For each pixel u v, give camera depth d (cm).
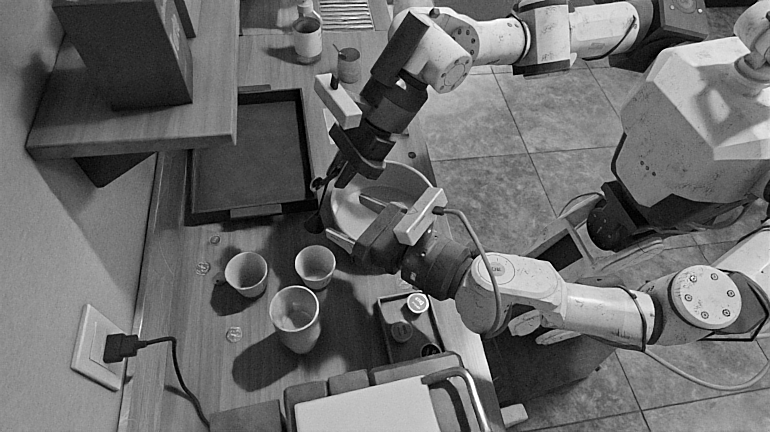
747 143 66.4
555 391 168.7
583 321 58.9
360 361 79.3
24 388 43.3
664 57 77.3
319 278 87.0
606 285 154.6
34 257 46.7
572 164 232.7
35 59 50.3
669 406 168.7
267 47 124.8
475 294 59.8
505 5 309.2
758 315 55.0
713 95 70.7
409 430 50.2
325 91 61.1
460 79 63.3
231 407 73.7
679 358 179.2
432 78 60.5
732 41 77.4
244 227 92.6
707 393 172.3
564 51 74.4
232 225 92.6
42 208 48.9
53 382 47.9
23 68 48.0
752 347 184.0
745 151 66.8
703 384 57.7
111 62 45.1
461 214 57.1
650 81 77.8
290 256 89.7
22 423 42.6
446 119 244.3
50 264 49.4
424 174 103.7
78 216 56.1
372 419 50.6
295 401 52.1
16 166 45.3
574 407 166.0
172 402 73.5
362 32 131.6
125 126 48.9
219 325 81.0
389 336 81.6
